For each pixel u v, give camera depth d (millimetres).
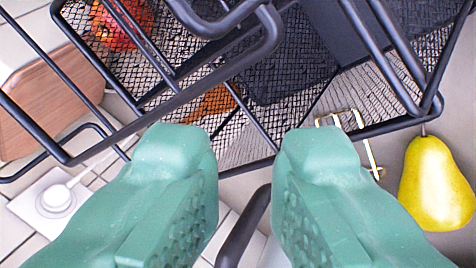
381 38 351
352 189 86
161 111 203
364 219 77
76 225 76
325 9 360
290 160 90
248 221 429
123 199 82
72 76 514
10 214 554
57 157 308
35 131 302
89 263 66
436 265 68
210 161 92
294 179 87
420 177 389
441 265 68
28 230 552
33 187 574
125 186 86
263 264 463
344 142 88
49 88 488
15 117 298
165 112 203
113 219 77
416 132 413
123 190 85
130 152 666
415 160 391
